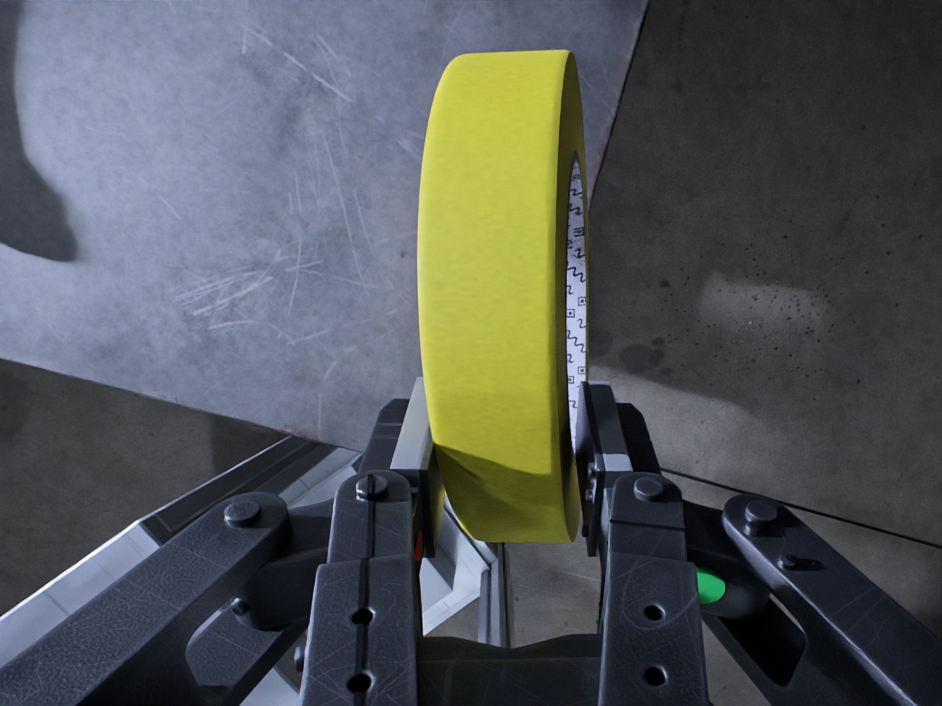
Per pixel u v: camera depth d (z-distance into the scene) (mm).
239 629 98
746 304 1203
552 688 72
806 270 1207
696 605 77
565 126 119
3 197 268
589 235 1140
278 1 268
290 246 286
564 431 123
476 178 104
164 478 1116
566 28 285
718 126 1137
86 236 274
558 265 107
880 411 1282
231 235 282
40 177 268
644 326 1184
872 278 1228
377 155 284
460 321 104
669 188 1144
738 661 103
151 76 267
